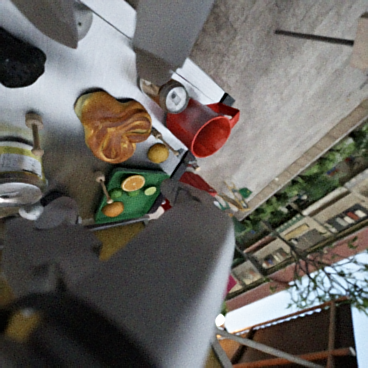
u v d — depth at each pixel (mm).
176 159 515
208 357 501
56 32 84
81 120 261
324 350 825
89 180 394
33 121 230
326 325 981
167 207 1811
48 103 243
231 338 577
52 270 57
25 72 143
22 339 359
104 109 257
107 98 258
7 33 173
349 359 702
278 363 885
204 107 322
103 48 229
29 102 231
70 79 236
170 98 239
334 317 954
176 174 589
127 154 337
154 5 58
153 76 106
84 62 230
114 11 208
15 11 171
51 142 285
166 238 51
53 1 62
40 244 61
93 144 291
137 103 299
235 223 6171
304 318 1160
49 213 82
